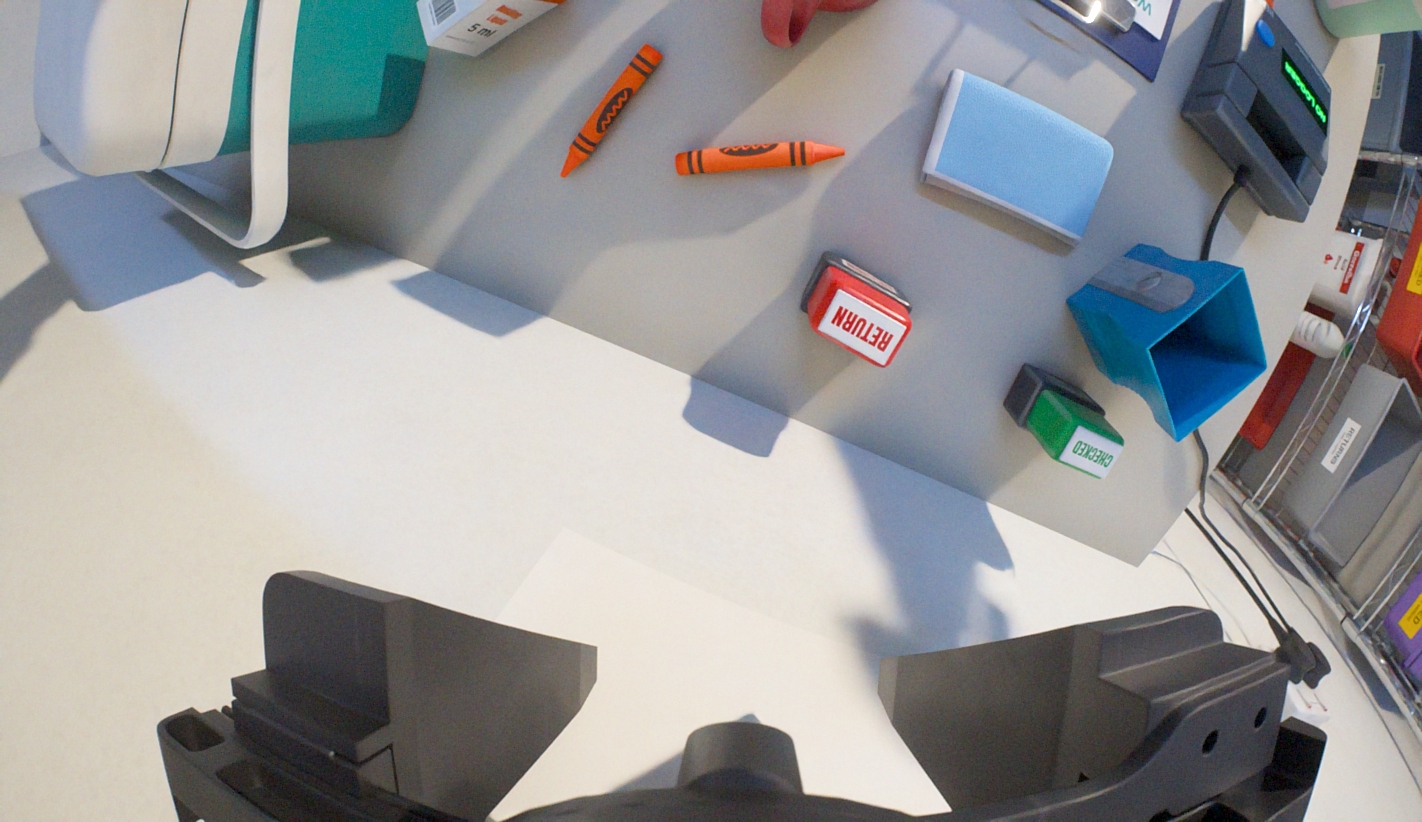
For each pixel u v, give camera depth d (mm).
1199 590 328
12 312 96
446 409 219
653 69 259
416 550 150
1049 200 224
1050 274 257
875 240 276
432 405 218
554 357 299
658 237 304
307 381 193
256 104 159
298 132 210
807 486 271
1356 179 482
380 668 50
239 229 216
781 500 252
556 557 172
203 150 150
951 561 252
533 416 241
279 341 207
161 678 67
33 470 70
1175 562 363
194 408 144
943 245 268
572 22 252
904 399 313
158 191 214
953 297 279
